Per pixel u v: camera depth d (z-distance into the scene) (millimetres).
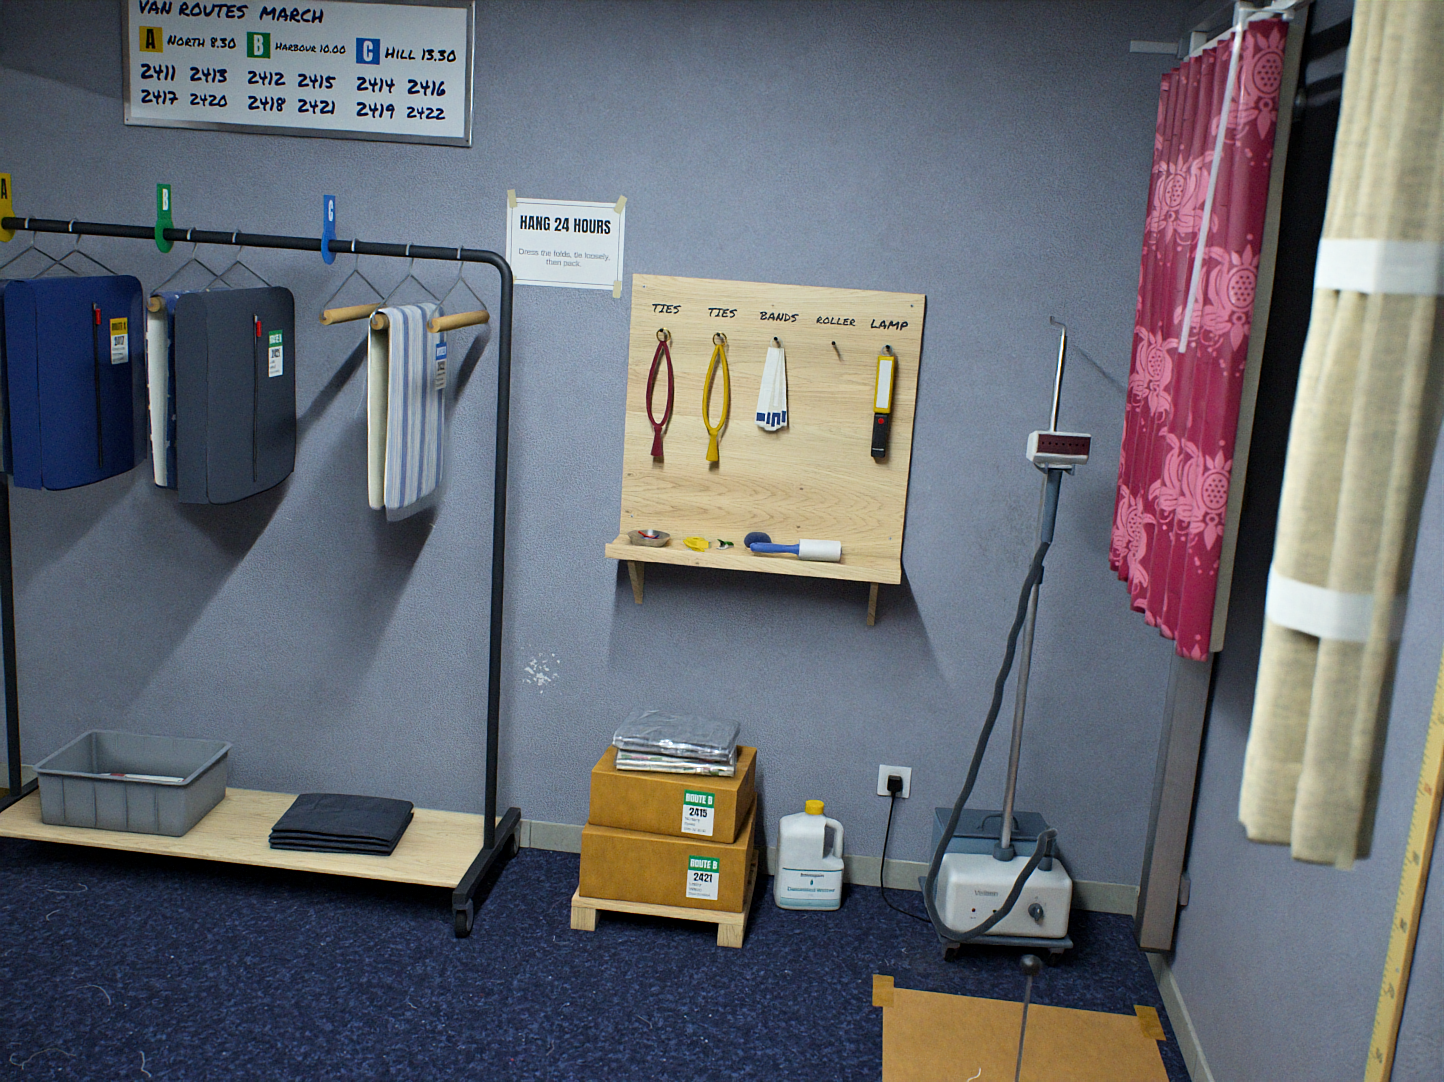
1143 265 2918
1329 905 2301
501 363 3305
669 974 3291
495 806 3554
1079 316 3448
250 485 3430
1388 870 2070
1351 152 1314
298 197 3605
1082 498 3539
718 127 3451
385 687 3859
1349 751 1318
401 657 3835
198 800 3605
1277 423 2841
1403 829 2028
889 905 3696
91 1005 3011
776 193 3468
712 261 3520
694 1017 3119
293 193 3604
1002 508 3566
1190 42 2810
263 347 3426
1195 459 2392
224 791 3770
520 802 3885
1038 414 3508
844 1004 3213
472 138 3524
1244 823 1435
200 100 3567
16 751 3670
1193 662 3119
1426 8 1184
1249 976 2699
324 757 3923
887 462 3555
